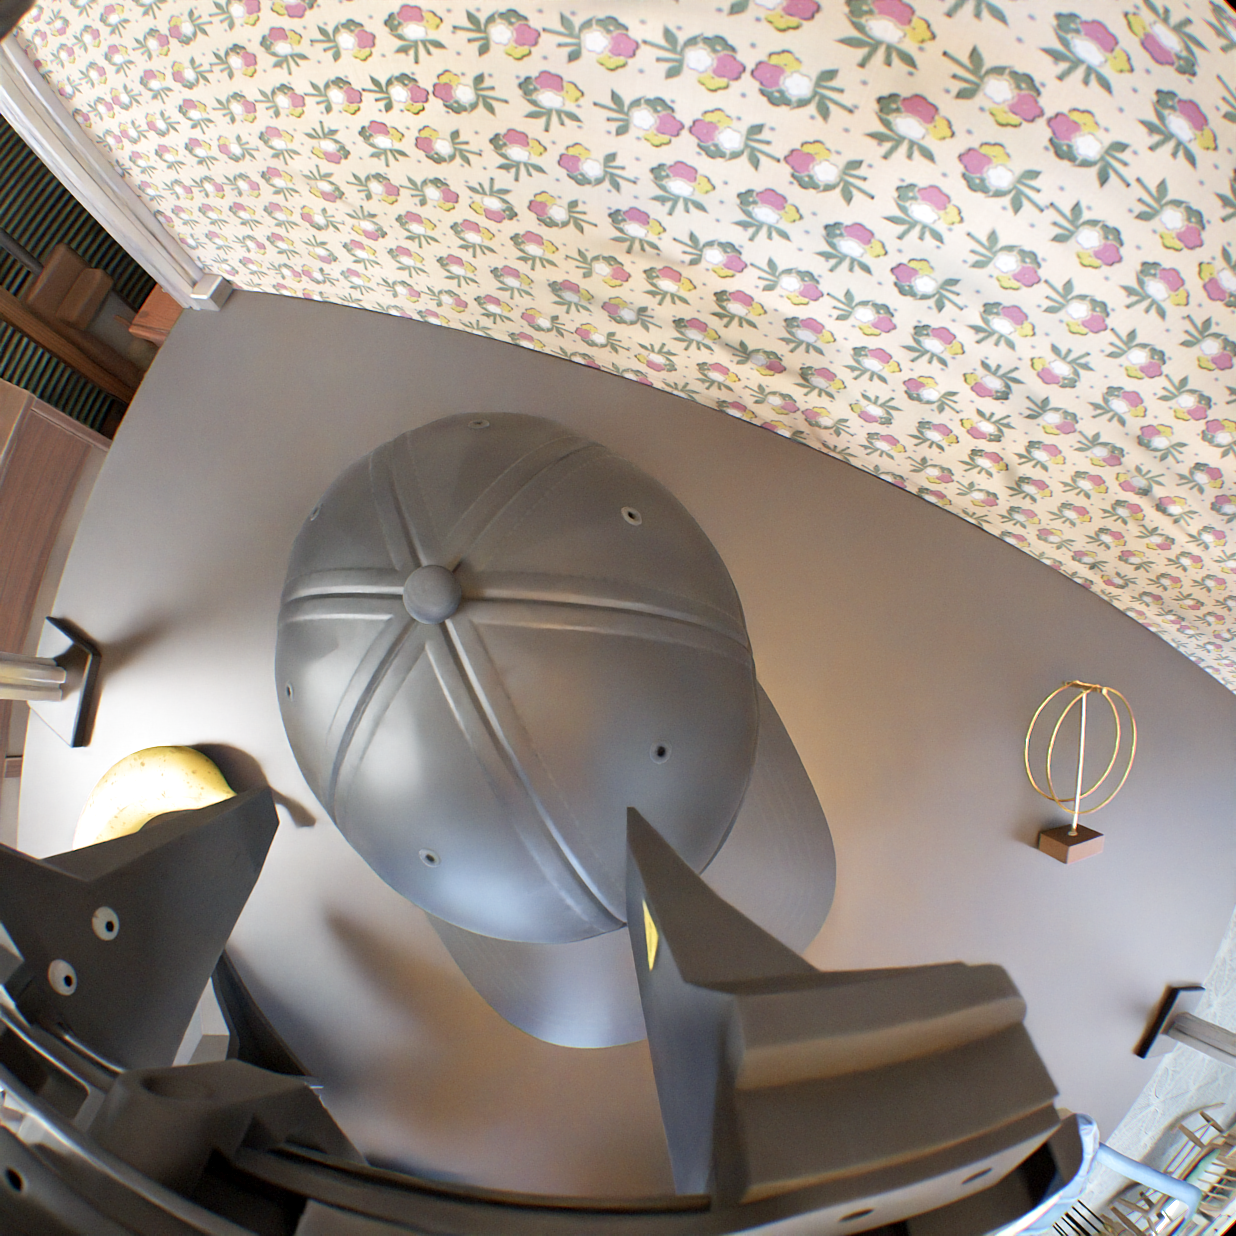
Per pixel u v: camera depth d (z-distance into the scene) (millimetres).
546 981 229
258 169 175
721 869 227
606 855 157
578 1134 235
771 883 235
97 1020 56
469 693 150
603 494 175
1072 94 57
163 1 62
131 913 72
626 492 180
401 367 285
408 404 282
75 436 598
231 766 261
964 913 248
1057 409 164
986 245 119
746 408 268
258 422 283
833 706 262
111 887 69
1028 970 241
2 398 476
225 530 276
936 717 261
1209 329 86
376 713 153
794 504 274
